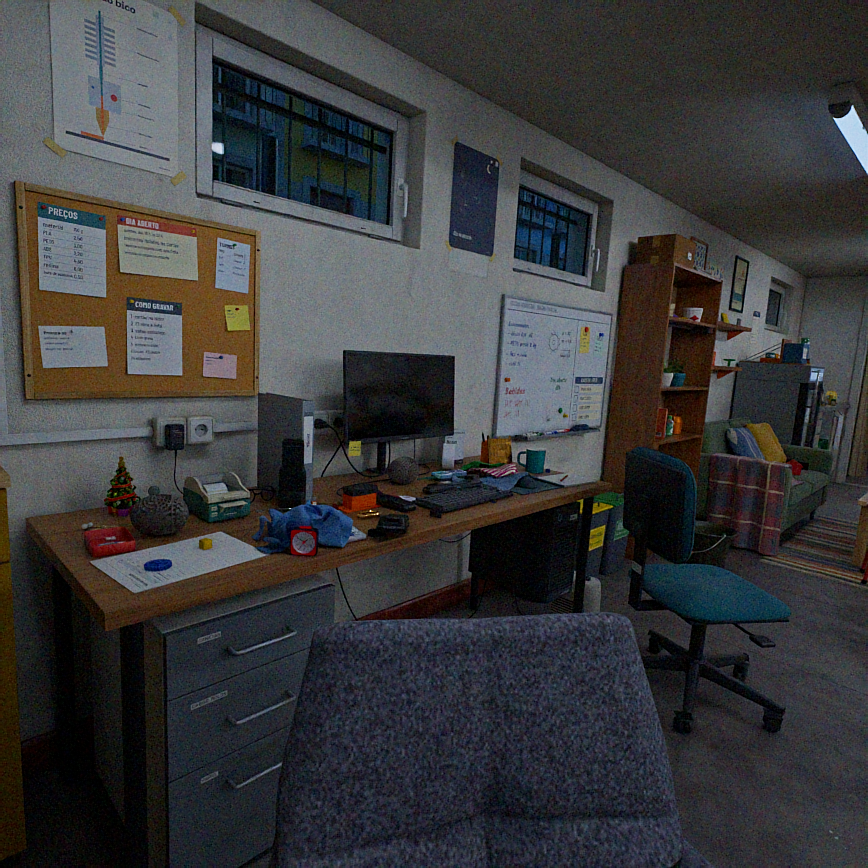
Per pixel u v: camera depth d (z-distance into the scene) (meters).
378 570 2.370
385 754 0.652
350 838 0.630
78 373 1.484
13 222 1.355
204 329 1.700
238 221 1.739
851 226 4.149
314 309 1.973
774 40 1.870
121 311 1.535
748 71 2.074
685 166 3.100
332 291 2.014
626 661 0.738
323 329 2.010
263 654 1.259
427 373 2.156
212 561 1.217
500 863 0.673
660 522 1.918
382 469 2.195
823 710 2.062
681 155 2.941
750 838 1.481
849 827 1.535
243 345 1.794
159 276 1.590
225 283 1.722
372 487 1.690
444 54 2.078
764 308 5.539
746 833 1.496
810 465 4.665
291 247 1.877
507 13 1.807
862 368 6.200
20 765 1.232
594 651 0.730
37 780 1.536
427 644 0.691
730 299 4.825
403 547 1.460
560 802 0.684
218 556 1.247
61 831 1.384
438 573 2.645
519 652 0.712
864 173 3.049
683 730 1.904
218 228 1.682
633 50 1.979
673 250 3.272
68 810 1.446
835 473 6.408
